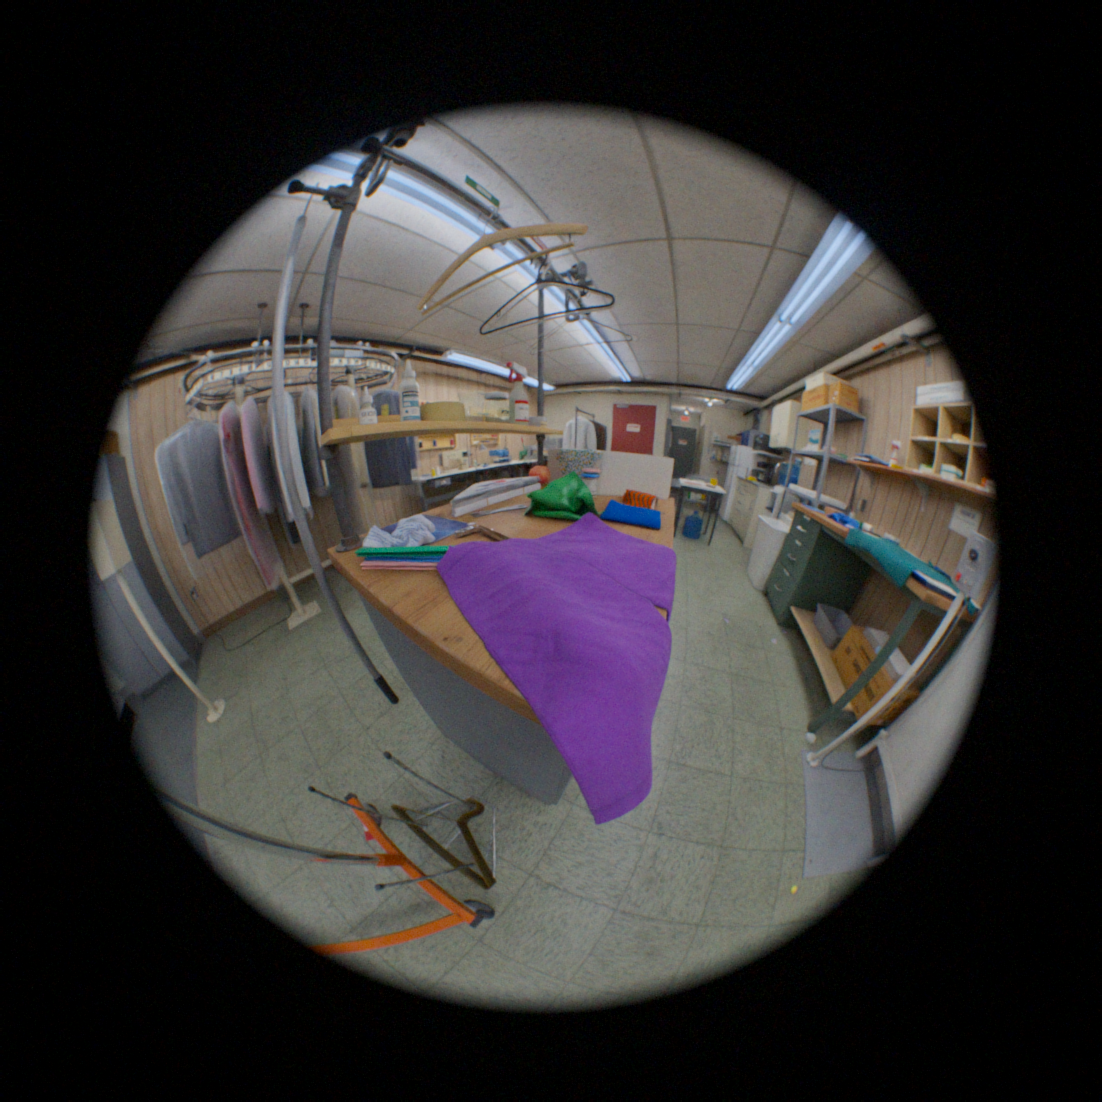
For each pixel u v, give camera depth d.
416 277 0.834
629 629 0.197
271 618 1.237
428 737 0.785
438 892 0.206
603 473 0.746
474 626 0.220
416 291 0.995
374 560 0.325
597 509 0.612
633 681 0.141
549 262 0.355
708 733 0.754
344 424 0.343
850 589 0.866
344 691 0.893
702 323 1.294
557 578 0.275
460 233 0.529
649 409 3.925
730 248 0.384
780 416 1.915
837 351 0.638
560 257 0.810
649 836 0.431
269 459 0.970
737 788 0.494
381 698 0.913
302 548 1.715
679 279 0.824
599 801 0.102
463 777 0.653
